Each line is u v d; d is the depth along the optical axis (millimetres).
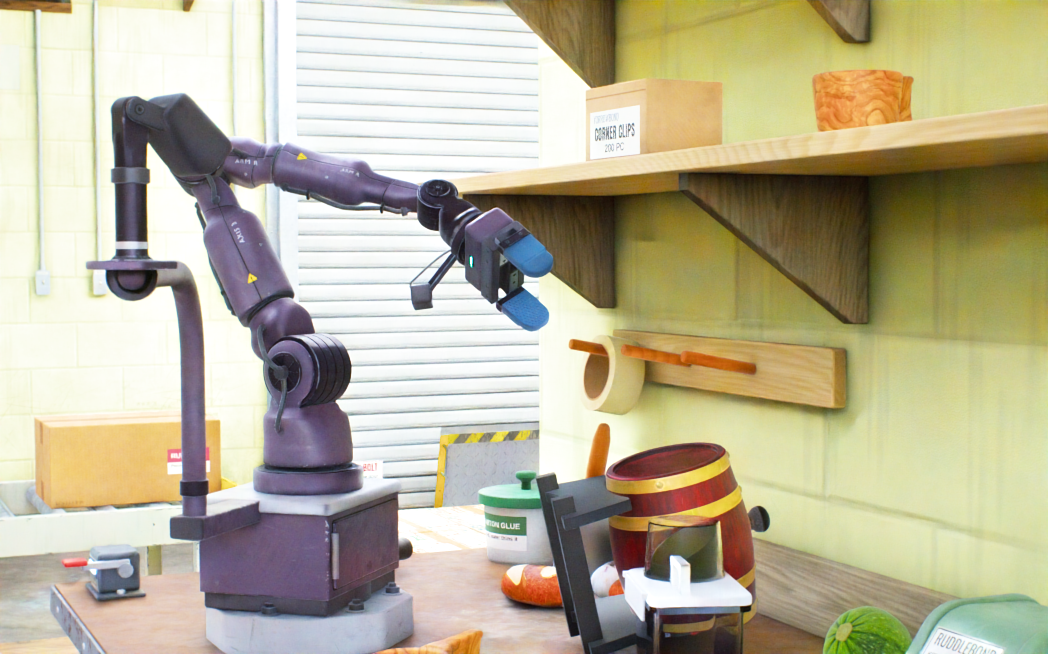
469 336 7944
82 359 7244
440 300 7878
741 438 2095
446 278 7893
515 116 8031
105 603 2084
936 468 1734
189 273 1606
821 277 1804
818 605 1884
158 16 7317
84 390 7254
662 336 2233
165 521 3819
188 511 1688
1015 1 1603
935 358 1731
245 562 1808
